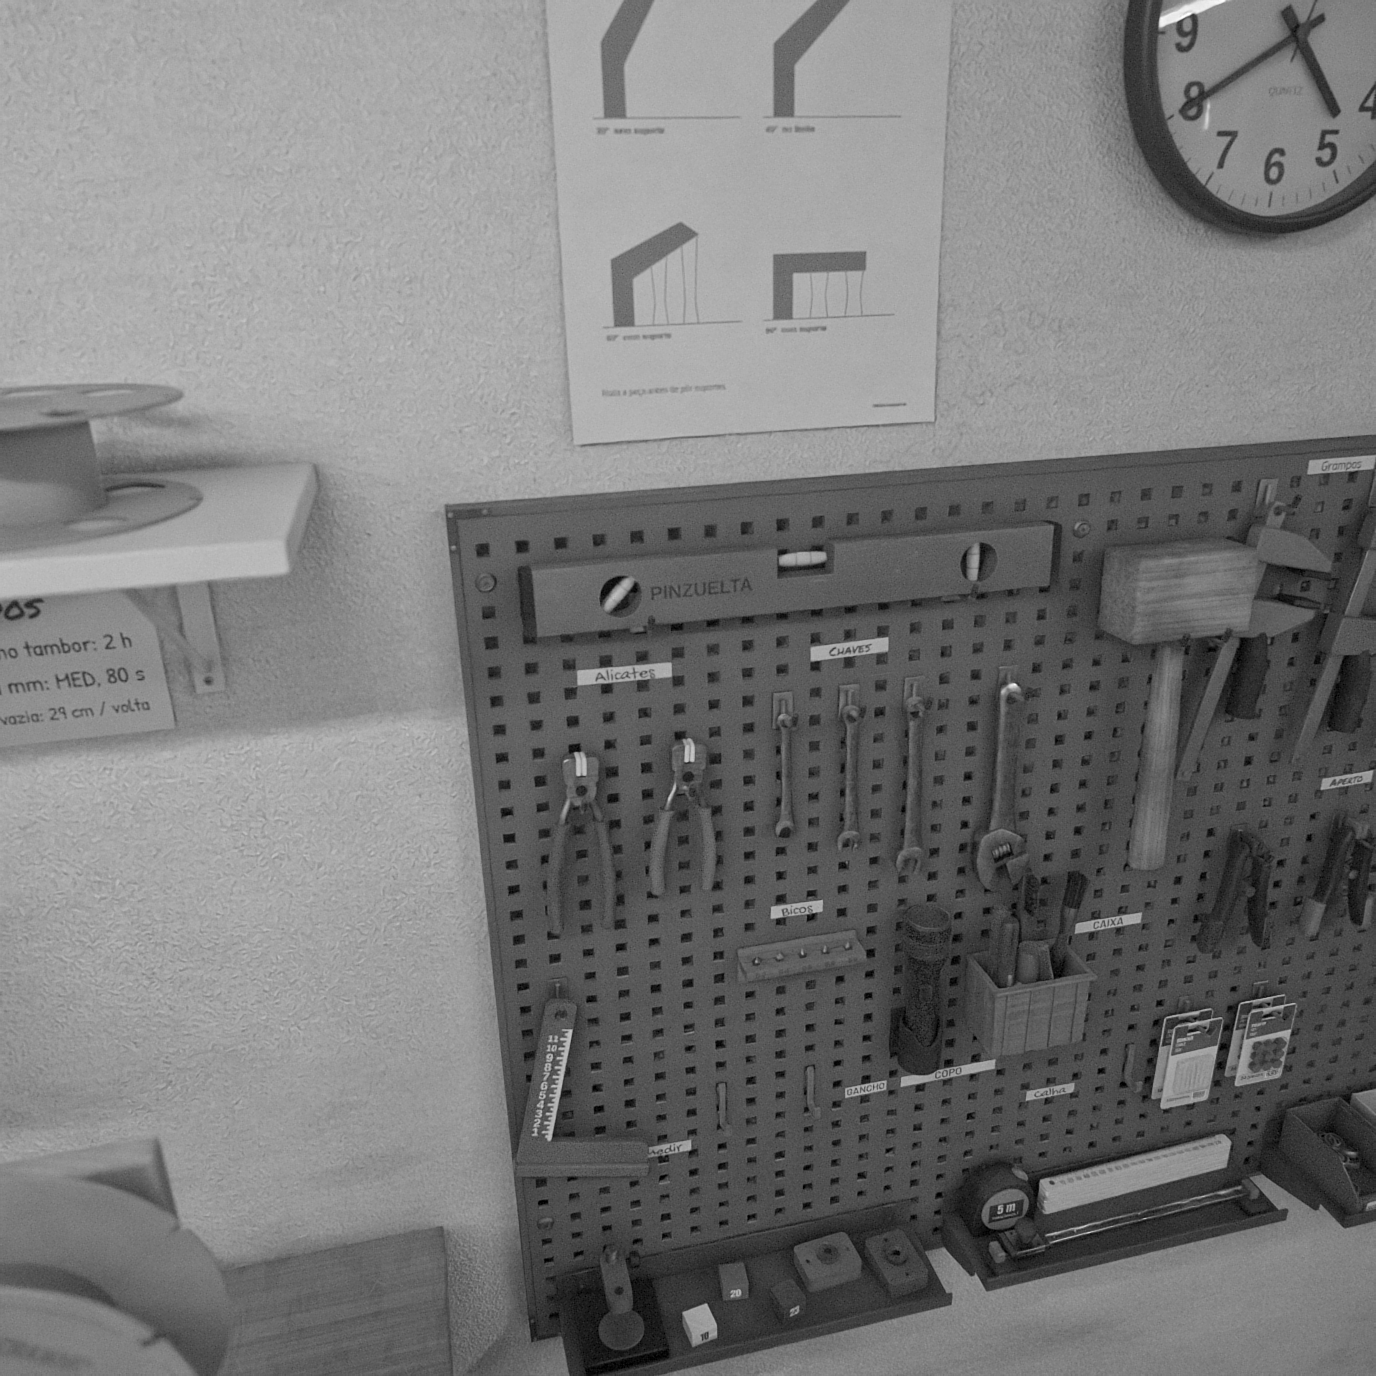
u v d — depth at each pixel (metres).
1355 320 1.002
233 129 0.757
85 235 0.758
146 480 0.768
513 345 0.845
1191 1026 1.192
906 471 0.945
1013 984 1.088
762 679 0.964
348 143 0.775
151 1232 0.555
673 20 0.792
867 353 0.906
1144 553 0.958
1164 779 1.033
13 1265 0.542
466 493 0.875
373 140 0.778
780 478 0.929
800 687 0.975
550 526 0.876
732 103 0.819
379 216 0.795
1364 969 1.260
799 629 0.956
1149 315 0.955
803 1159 1.164
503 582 0.883
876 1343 1.319
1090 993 1.178
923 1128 1.188
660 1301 1.144
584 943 1.013
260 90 0.753
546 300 0.840
